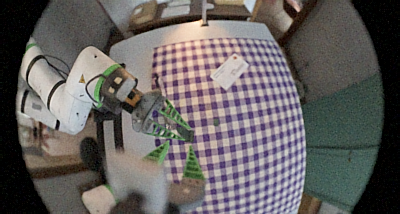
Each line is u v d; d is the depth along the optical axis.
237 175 0.481
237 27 0.668
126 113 0.555
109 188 0.347
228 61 0.600
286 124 0.524
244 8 0.759
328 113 0.613
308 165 0.832
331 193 0.321
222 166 0.494
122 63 0.579
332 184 0.366
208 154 0.508
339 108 0.466
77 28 0.786
